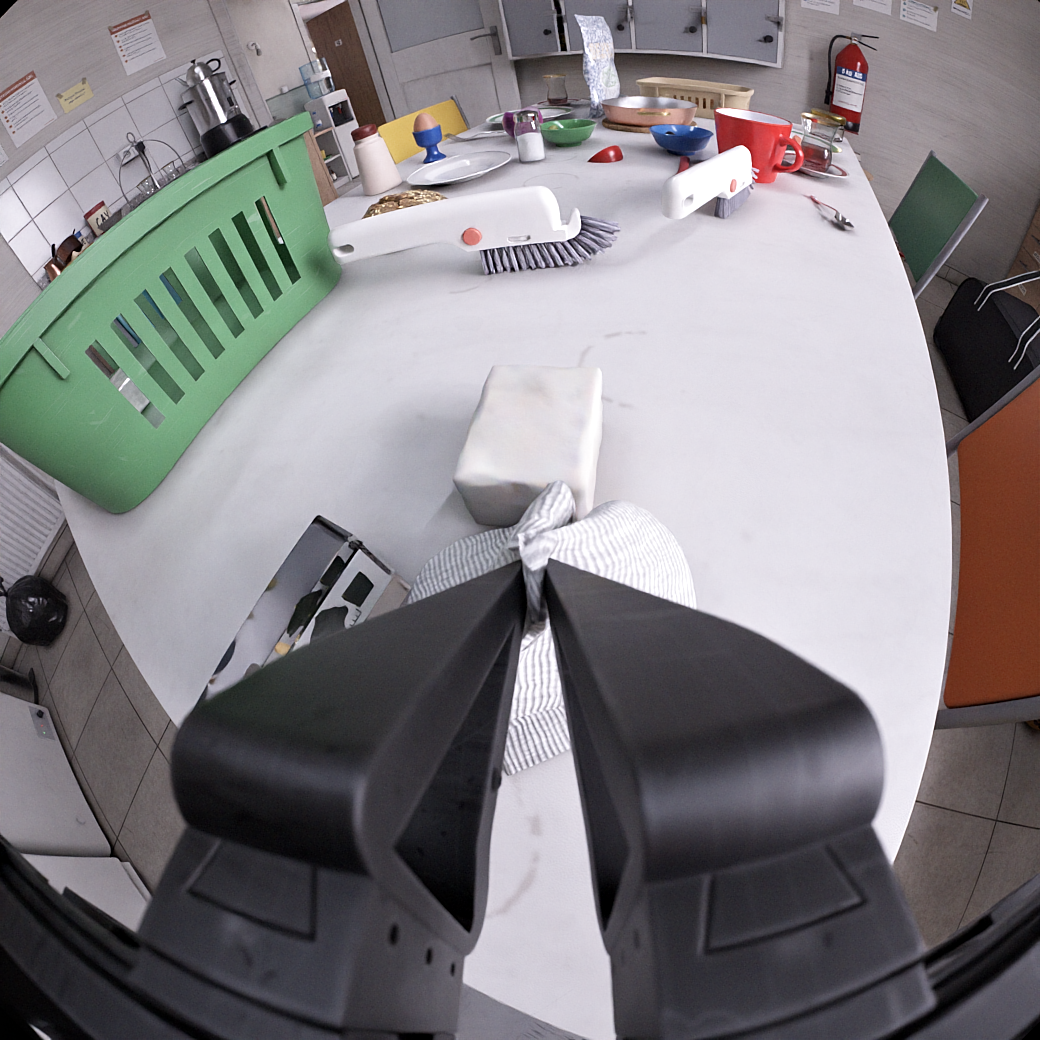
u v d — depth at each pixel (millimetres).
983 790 510
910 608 148
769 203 358
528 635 99
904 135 1021
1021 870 343
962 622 228
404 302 319
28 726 730
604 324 266
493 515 192
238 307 273
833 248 301
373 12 1337
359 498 223
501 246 293
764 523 182
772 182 393
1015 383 728
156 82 802
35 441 161
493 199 261
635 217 351
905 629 144
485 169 461
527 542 92
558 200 394
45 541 1159
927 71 678
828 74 969
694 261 298
